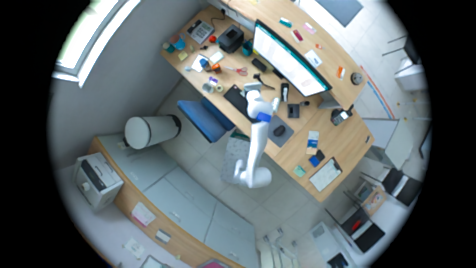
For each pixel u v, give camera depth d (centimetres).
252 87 65.0
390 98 169.5
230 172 127.4
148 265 80.6
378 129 112.7
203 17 103.2
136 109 141.7
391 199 134.3
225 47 97.0
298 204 190.0
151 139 126.3
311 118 106.8
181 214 119.5
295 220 192.7
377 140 107.7
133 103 129.8
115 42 66.2
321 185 110.5
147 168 133.6
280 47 64.1
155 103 169.2
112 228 84.9
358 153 107.2
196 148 188.7
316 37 68.4
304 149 109.0
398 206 117.3
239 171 96.3
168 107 185.8
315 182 110.4
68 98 58.2
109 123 114.0
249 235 161.8
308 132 107.8
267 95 106.9
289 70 77.8
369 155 133.6
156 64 118.6
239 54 105.1
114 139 121.4
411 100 166.2
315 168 110.0
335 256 120.2
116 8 53.8
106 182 84.6
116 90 96.8
